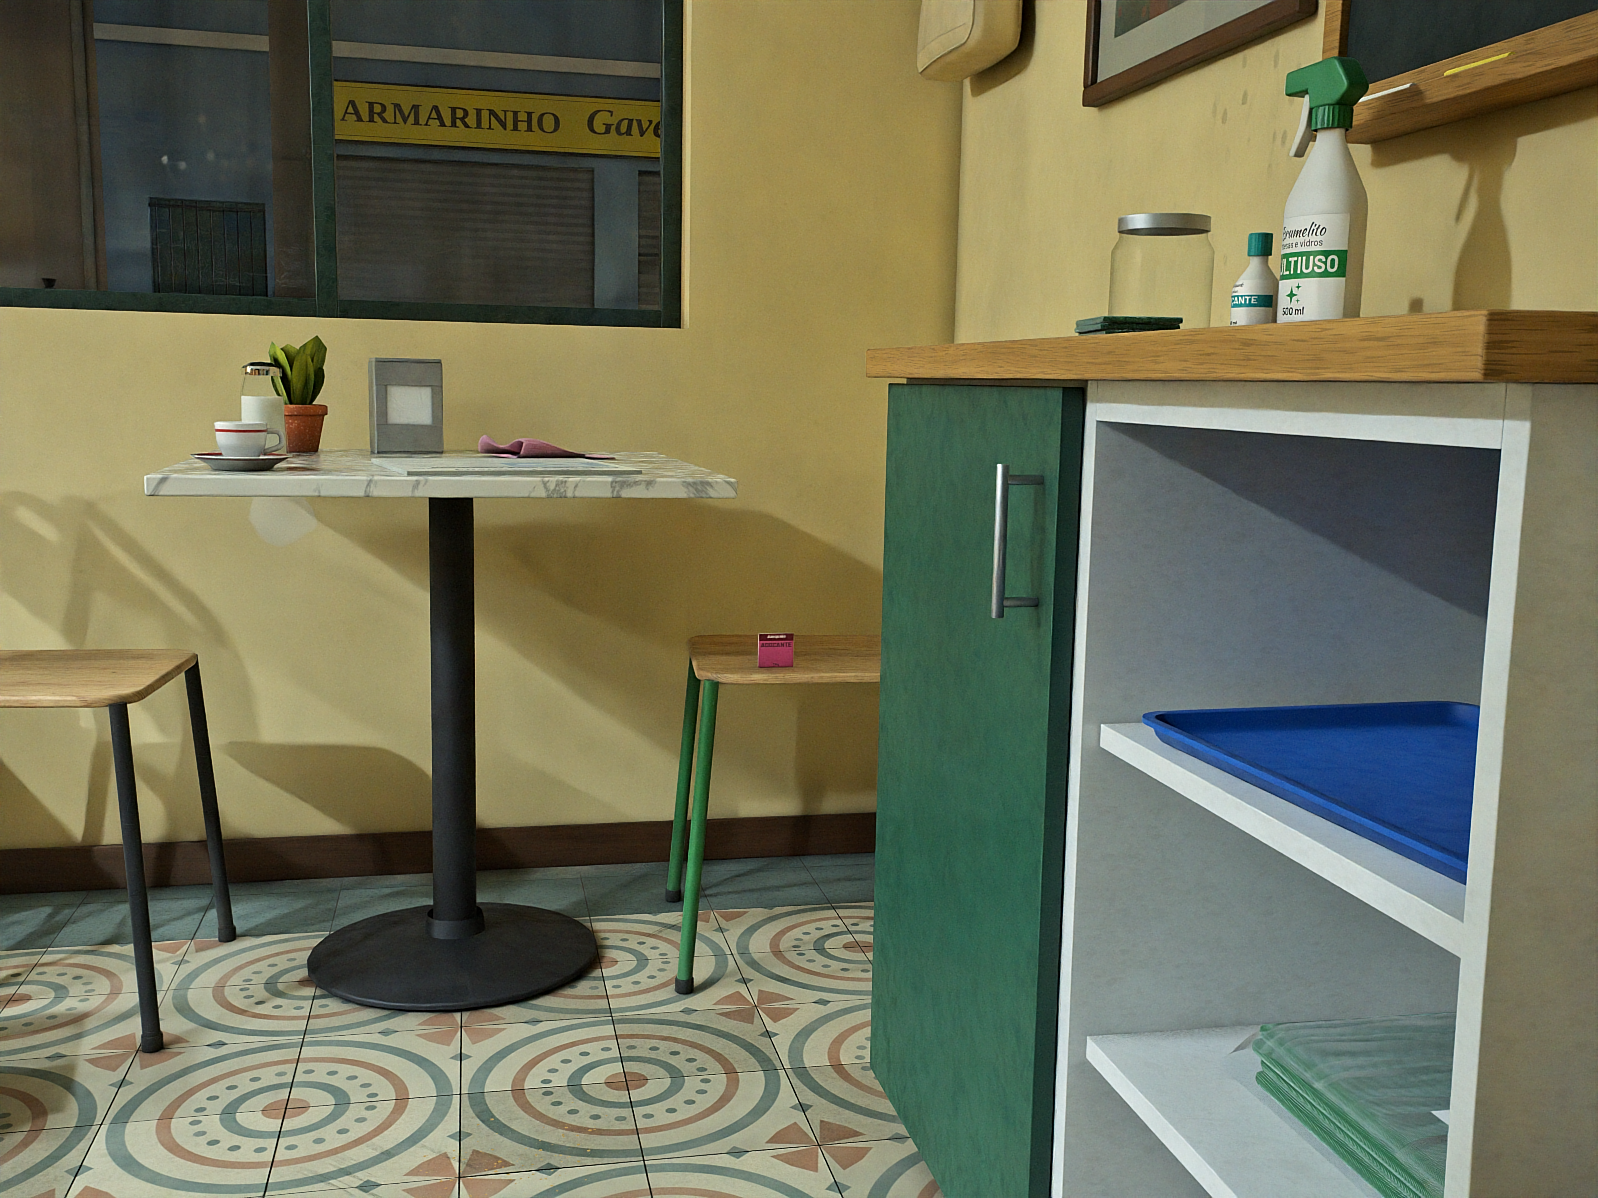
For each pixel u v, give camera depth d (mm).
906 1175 1718
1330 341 768
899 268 2751
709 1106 1869
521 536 2677
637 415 2690
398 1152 1748
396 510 2627
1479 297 1350
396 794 2694
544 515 2680
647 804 2790
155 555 2557
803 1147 1775
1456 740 1144
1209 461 1178
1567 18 1225
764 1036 2070
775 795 2839
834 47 2674
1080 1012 1220
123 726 1957
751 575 2772
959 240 2757
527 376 2642
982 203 2633
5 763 2554
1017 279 2469
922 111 2721
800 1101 1887
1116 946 1219
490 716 2709
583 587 2712
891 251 2744
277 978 2238
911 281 2759
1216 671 1204
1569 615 704
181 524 2559
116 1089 1892
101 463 2521
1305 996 1261
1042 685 1211
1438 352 684
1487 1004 724
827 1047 2040
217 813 2343
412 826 2707
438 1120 1823
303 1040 2039
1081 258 2212
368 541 2625
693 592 2754
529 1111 1849
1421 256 1431
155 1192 1660
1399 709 1195
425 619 2662
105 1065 1956
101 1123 1812
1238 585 1198
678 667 2767
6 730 2547
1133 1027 1232
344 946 2302
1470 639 1247
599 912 2534
